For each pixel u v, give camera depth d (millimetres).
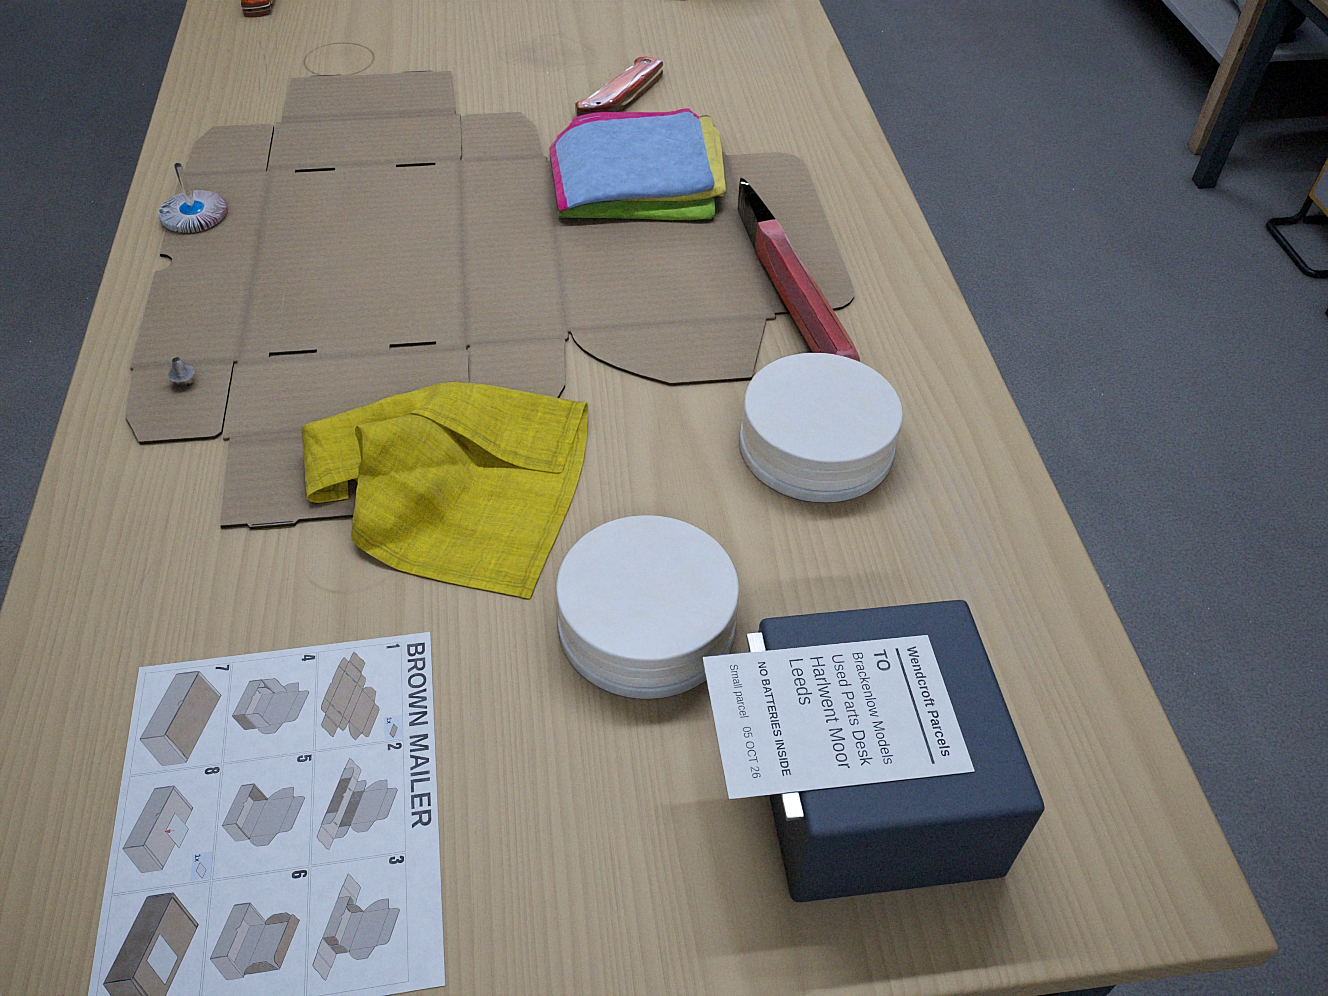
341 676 639
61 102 2468
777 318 856
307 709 624
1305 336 2045
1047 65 2680
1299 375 1975
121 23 2709
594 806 591
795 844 535
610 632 617
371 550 690
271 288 860
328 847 572
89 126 2408
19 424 1823
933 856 537
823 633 575
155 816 581
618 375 810
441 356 814
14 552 1652
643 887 563
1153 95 2600
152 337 820
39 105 2458
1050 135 2475
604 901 558
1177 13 2454
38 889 555
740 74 1097
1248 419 1899
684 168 931
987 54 2709
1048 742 622
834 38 1149
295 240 901
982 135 2468
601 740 617
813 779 521
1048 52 2723
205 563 690
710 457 759
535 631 663
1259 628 1615
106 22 2710
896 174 989
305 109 1030
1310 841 1403
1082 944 550
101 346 817
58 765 599
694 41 1138
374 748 610
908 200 963
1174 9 2463
